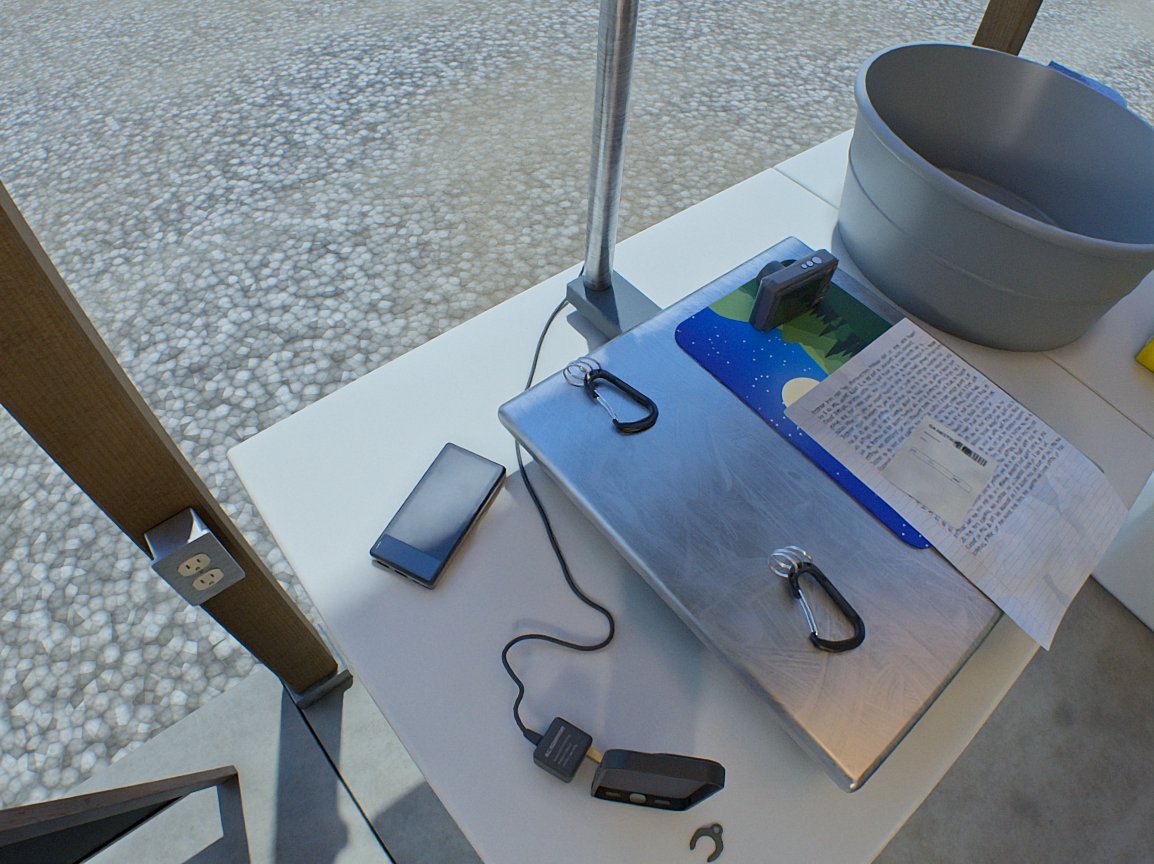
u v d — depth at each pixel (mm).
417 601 597
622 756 390
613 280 781
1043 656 1313
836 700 473
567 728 508
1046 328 758
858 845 485
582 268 820
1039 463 596
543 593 606
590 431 607
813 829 493
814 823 496
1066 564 547
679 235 904
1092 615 1367
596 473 581
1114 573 1360
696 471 585
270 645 1020
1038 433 618
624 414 619
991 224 670
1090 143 874
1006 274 705
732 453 598
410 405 723
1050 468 594
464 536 625
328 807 1125
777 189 978
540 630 585
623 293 769
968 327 791
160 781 800
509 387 742
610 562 625
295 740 1189
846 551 544
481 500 643
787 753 528
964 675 566
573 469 583
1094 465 600
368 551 623
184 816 1095
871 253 840
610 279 767
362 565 615
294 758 1170
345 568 612
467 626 585
